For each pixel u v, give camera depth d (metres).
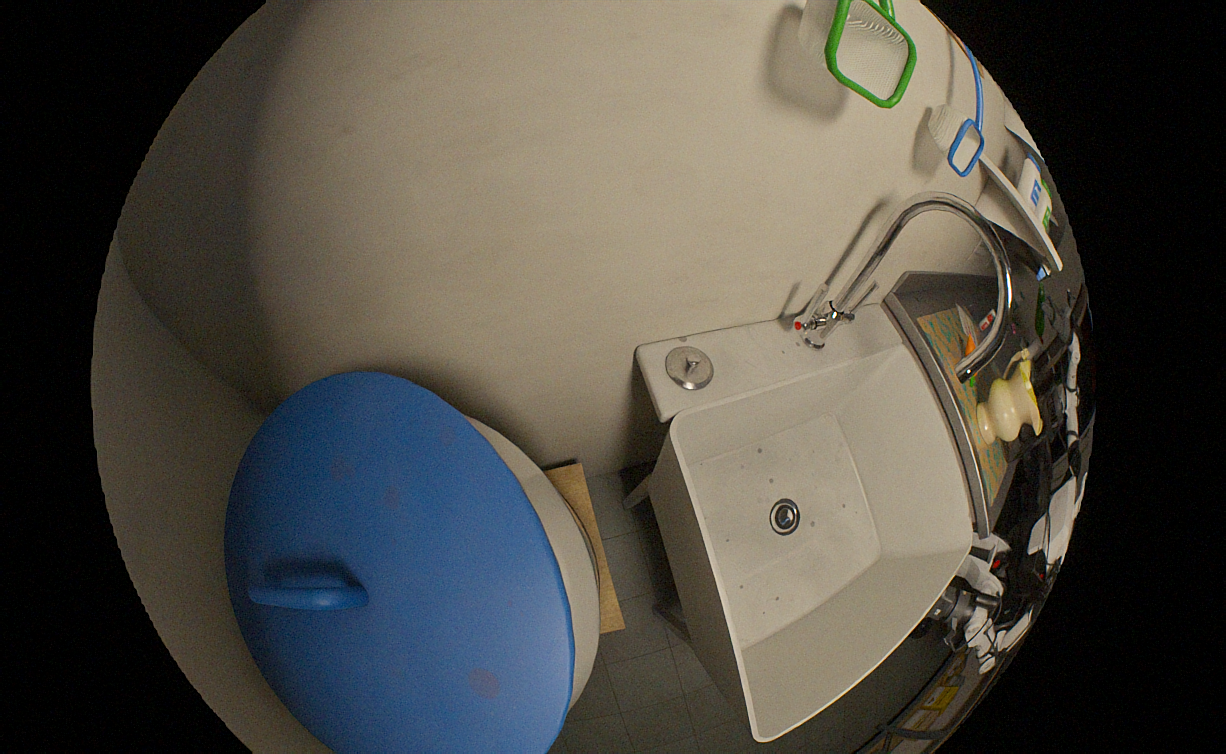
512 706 0.107
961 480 0.299
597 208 0.240
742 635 0.472
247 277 0.154
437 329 0.315
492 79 0.125
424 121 0.135
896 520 0.477
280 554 0.130
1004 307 0.097
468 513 0.163
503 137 0.166
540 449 0.749
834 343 0.445
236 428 0.240
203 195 0.063
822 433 0.686
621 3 0.088
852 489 0.608
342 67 0.072
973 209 0.100
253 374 0.248
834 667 0.245
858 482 0.614
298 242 0.163
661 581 0.994
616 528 1.097
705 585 0.336
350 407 0.194
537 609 0.139
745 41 0.109
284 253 0.162
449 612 0.133
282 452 0.172
